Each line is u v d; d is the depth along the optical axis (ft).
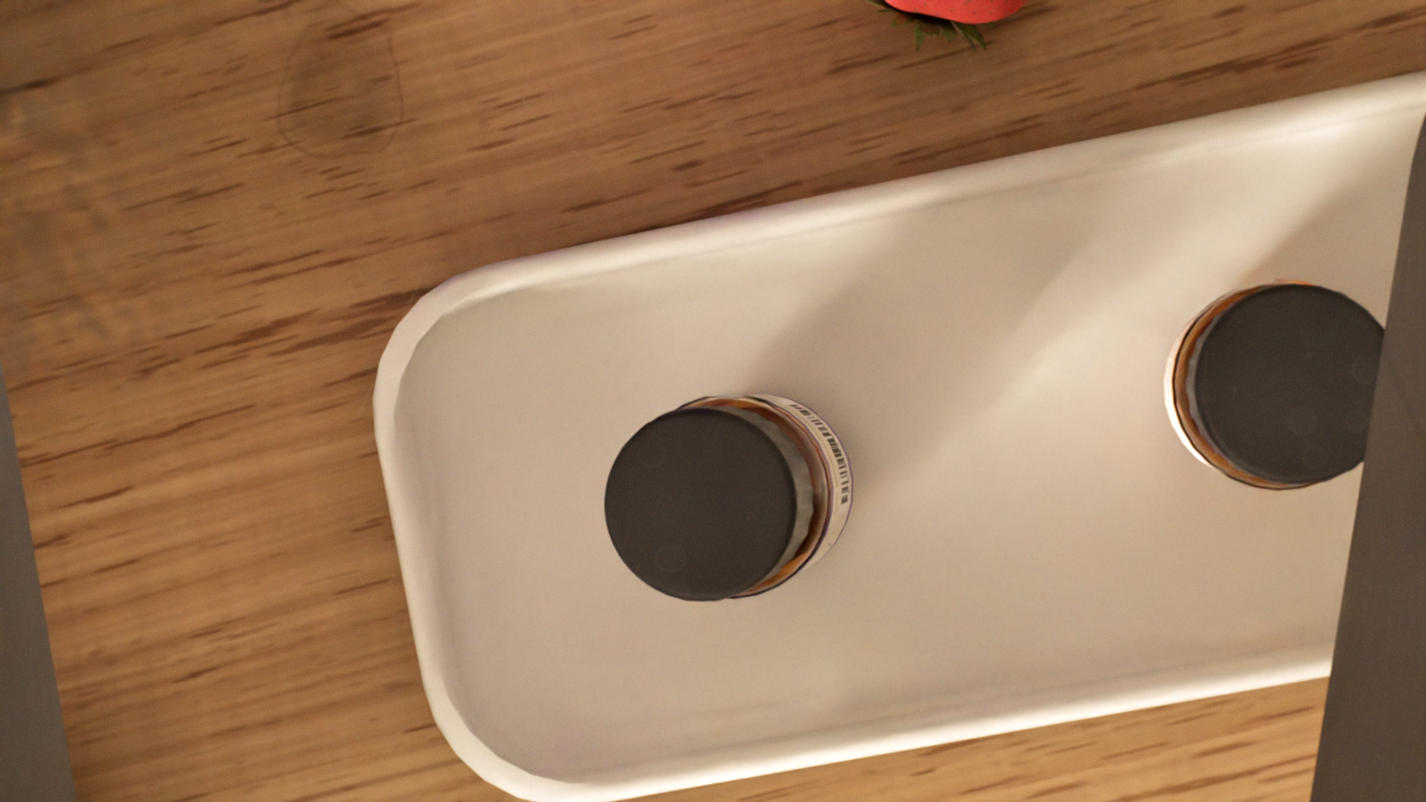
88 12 1.209
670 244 1.116
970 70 1.150
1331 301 0.919
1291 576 1.116
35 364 1.213
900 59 1.154
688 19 1.168
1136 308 1.125
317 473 1.194
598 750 1.156
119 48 1.207
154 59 1.204
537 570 1.164
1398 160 1.109
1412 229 0.186
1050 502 1.131
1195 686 1.085
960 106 1.150
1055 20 1.144
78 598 1.211
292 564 1.196
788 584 1.148
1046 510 1.131
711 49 1.166
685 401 1.154
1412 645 0.186
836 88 1.158
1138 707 1.092
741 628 1.151
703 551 0.952
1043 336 1.131
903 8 1.108
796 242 1.138
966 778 1.151
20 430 1.215
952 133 1.151
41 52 1.212
